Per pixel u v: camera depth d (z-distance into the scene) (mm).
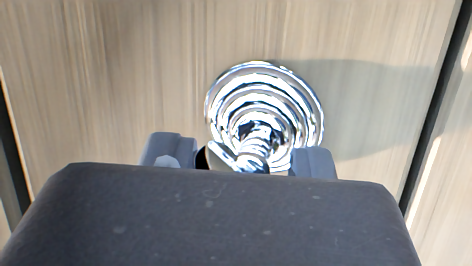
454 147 150
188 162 92
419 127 146
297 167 101
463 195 163
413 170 165
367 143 145
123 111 129
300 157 105
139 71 123
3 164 136
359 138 144
